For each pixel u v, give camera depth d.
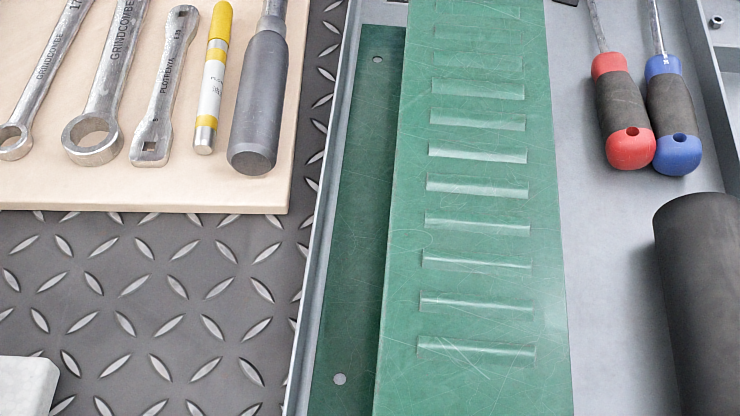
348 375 0.404
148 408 0.398
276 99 0.479
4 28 0.560
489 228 0.395
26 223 0.469
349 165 0.488
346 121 0.514
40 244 0.460
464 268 0.381
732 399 0.346
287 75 0.529
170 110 0.502
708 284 0.382
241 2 0.576
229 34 0.538
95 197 0.466
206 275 0.447
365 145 0.499
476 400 0.341
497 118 0.439
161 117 0.495
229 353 0.417
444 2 0.498
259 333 0.424
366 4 0.586
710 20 0.571
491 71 0.466
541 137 0.435
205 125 0.481
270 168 0.464
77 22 0.554
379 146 0.498
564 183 0.482
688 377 0.369
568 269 0.444
